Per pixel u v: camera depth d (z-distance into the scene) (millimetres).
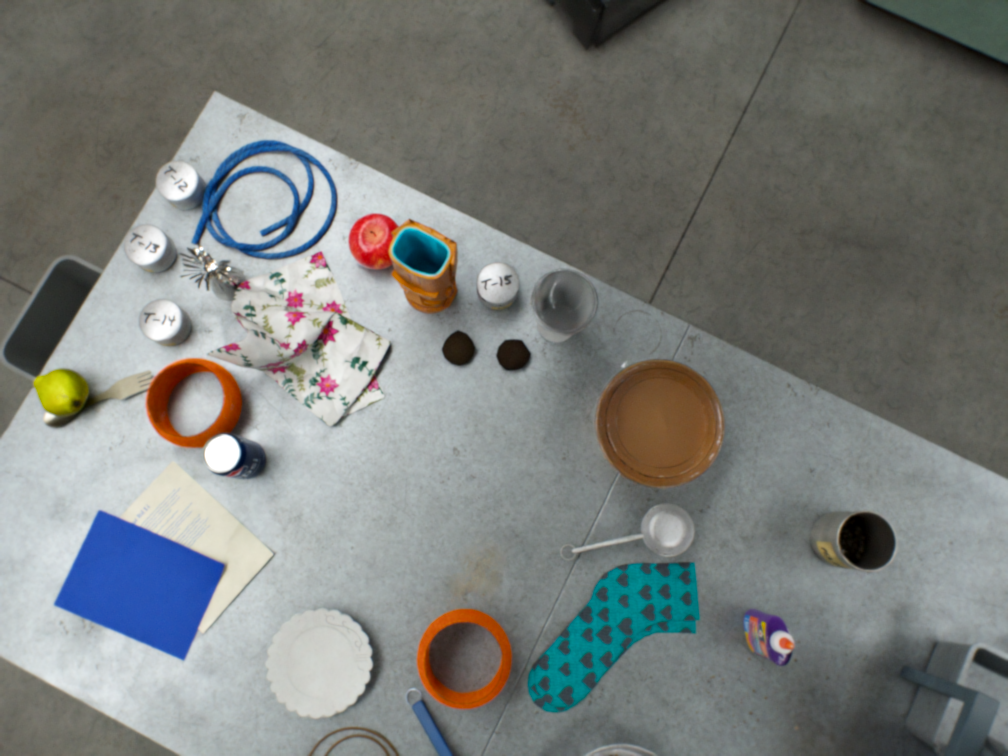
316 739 1180
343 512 1233
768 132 2260
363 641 1182
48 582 1214
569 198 2224
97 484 1238
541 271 1298
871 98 2279
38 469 1241
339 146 2245
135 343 1274
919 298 2185
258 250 1301
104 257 2187
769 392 1269
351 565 1221
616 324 1285
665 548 1218
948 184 2239
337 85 2274
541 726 1185
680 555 1227
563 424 1258
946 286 2191
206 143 1330
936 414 2133
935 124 2267
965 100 2280
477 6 2317
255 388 1264
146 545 1221
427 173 2233
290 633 1185
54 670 1193
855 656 1204
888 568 1226
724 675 1199
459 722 1185
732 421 1261
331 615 1188
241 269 1295
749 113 2269
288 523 1230
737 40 2305
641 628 1203
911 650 1206
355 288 1291
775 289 2186
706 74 2288
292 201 1315
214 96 1343
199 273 1209
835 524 1157
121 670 1194
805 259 2201
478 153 2244
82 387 1216
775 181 2237
